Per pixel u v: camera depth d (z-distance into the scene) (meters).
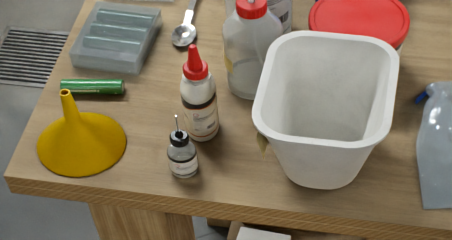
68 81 1.014
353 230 0.919
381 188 0.923
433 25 1.073
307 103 0.965
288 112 0.946
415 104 0.994
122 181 0.942
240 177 0.939
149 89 1.025
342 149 0.815
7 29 2.304
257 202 0.918
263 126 0.832
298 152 0.847
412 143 0.959
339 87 0.946
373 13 0.972
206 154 0.961
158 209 0.954
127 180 0.943
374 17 0.968
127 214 1.077
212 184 0.935
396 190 0.921
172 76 1.037
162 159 0.959
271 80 0.878
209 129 0.956
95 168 0.947
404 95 1.003
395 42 0.943
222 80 1.029
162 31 1.085
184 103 0.927
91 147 0.942
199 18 1.097
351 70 0.927
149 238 1.118
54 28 2.304
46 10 2.350
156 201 0.940
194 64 0.891
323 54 0.919
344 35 0.904
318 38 0.906
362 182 0.929
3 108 2.134
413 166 0.939
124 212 1.074
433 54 1.042
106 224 1.107
